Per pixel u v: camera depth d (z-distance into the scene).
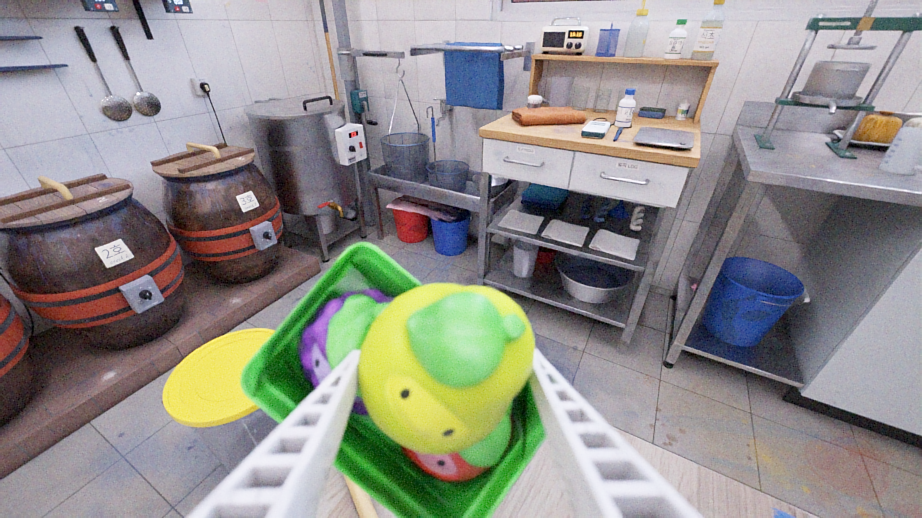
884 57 1.195
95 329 1.317
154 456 1.183
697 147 1.151
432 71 2.000
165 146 1.743
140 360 1.405
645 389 1.403
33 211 1.127
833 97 1.065
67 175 1.478
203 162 1.511
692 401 1.358
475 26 1.778
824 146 1.198
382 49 2.087
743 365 1.327
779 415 1.310
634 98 1.594
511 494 0.356
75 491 1.094
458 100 1.745
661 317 1.748
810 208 1.474
